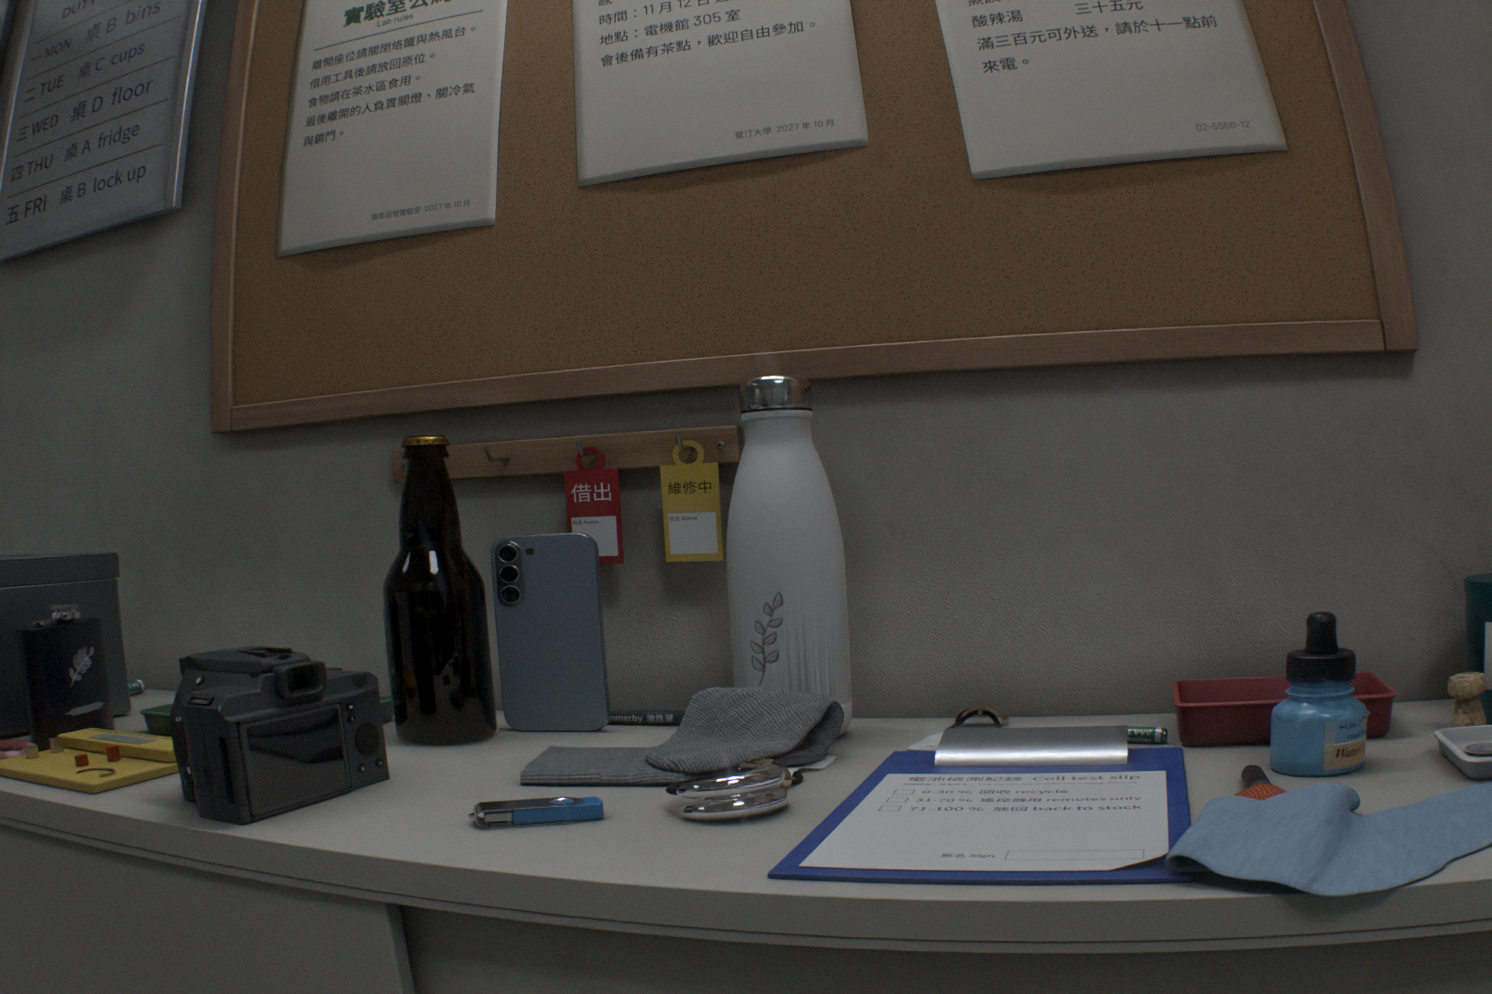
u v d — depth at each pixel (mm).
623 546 847
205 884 523
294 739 566
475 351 867
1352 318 680
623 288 830
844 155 780
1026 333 746
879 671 792
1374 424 689
